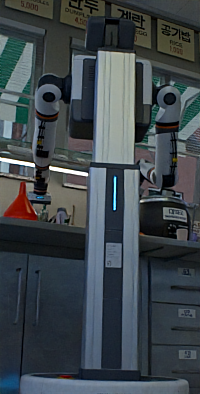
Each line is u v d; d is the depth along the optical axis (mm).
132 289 1633
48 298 2456
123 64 1854
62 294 2490
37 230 2244
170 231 2916
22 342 2367
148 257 2799
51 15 3508
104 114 1793
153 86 2032
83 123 1909
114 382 1471
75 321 2487
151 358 2645
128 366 1568
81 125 1927
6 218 2154
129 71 1849
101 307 1606
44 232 2279
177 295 2795
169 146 2111
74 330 2474
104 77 1834
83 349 1596
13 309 2374
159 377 1799
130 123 1794
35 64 3453
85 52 3650
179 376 2688
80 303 2518
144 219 2983
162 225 2942
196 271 2883
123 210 1694
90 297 1611
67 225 2264
